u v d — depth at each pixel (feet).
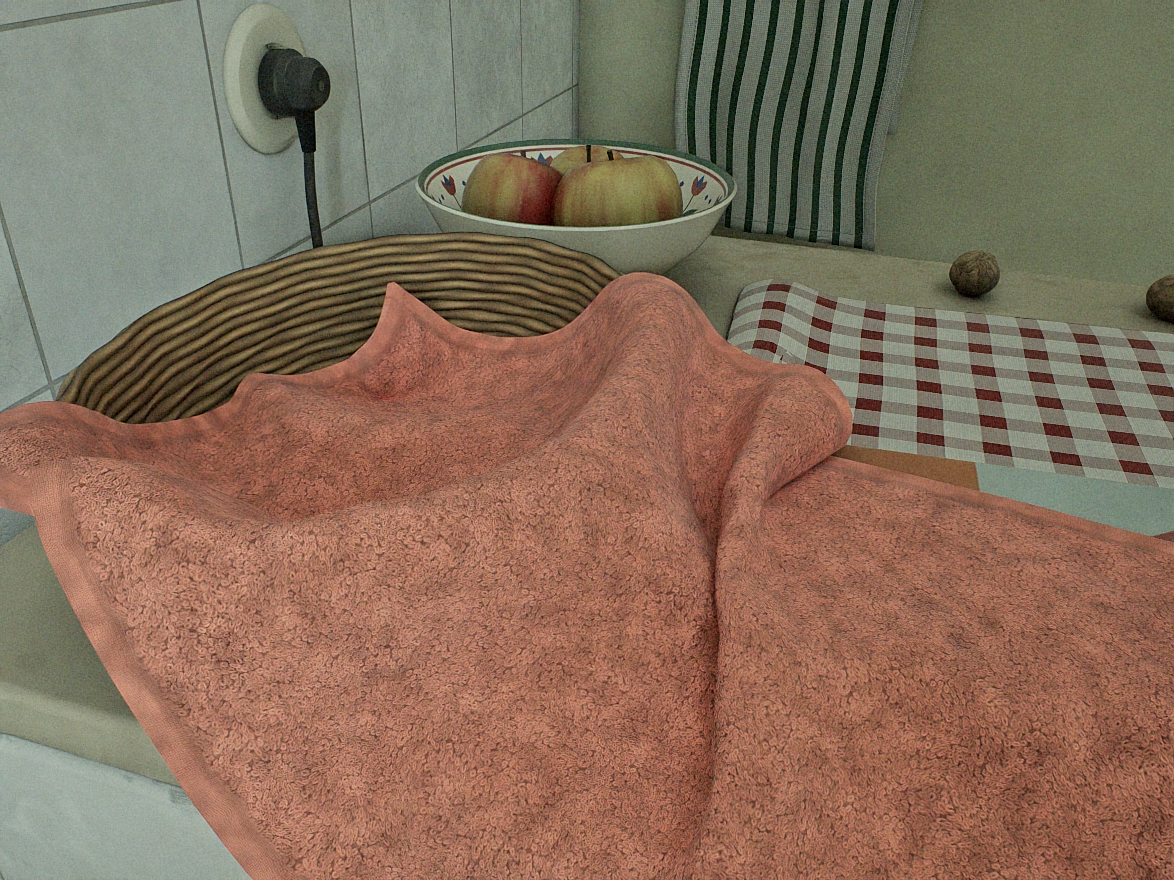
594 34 3.493
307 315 1.582
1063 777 0.891
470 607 0.957
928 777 0.914
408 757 0.964
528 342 1.620
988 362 1.800
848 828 0.894
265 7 1.806
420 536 0.918
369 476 1.315
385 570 0.905
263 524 0.904
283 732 0.907
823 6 2.998
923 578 1.079
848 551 1.119
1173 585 1.076
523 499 0.974
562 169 2.084
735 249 2.359
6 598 1.216
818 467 1.273
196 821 1.085
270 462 1.329
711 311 2.030
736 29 3.122
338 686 0.925
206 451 1.347
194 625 0.872
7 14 1.314
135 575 0.872
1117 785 0.882
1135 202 3.219
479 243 1.652
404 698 0.962
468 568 0.943
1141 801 0.874
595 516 1.012
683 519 1.087
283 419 1.365
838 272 2.237
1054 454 1.514
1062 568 1.099
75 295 1.507
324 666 0.910
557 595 0.998
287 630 0.881
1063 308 2.076
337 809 0.945
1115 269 3.336
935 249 3.487
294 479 1.305
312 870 0.936
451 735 0.975
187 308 1.399
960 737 0.921
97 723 1.055
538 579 0.985
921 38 3.182
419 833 0.943
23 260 1.406
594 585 1.013
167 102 1.623
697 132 3.338
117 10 1.491
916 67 3.227
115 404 1.252
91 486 0.896
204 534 0.888
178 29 1.619
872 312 1.984
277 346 1.542
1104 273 3.353
